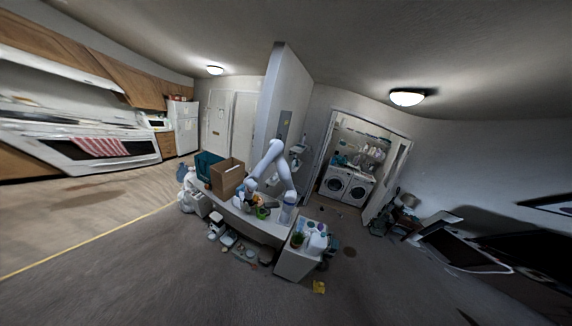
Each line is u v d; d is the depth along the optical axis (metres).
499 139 1.485
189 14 0.744
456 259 1.777
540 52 0.665
